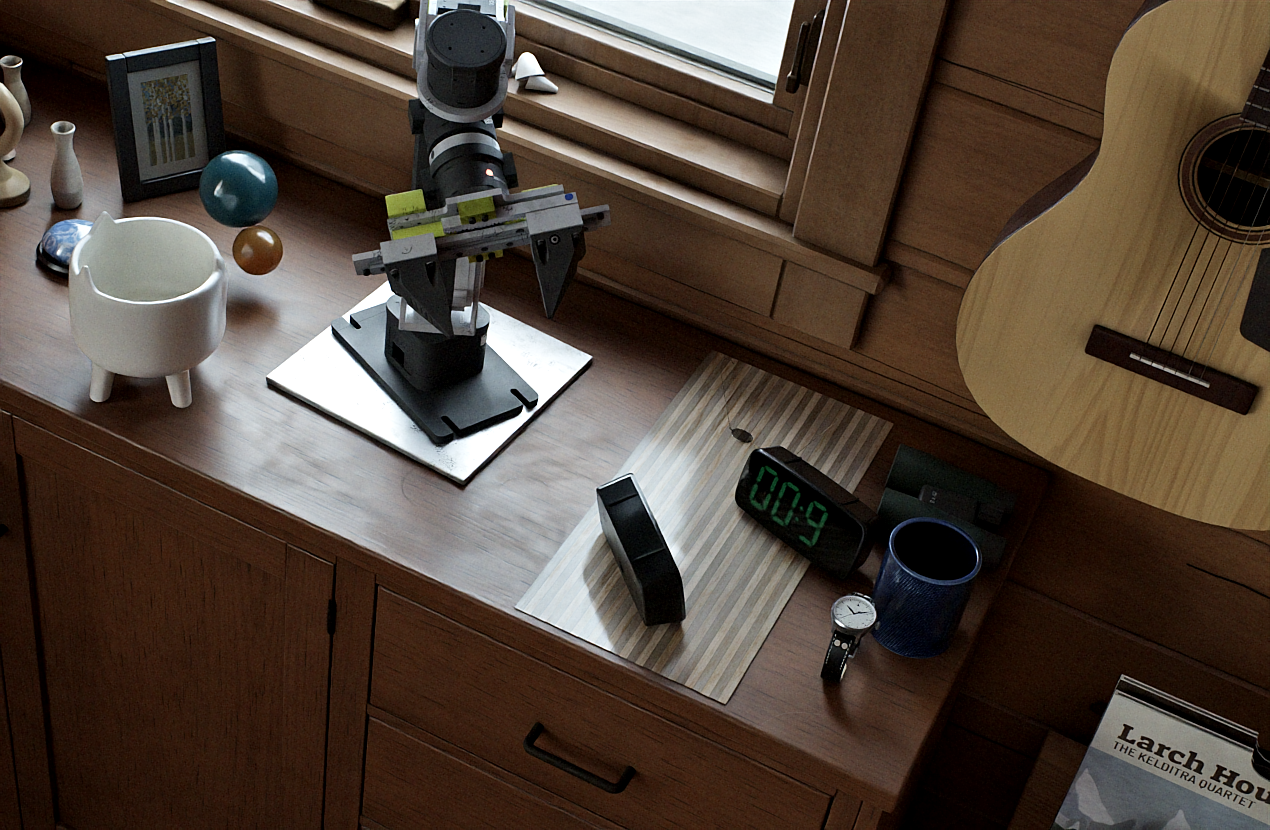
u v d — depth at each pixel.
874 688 1.736
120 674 2.153
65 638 2.163
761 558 1.842
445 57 1.441
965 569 1.766
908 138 1.832
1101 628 2.093
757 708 1.700
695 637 1.753
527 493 1.870
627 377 2.023
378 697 1.940
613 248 2.077
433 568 1.778
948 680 1.755
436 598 1.777
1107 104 1.574
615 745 1.810
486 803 1.960
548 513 1.853
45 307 1.988
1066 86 1.749
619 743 1.806
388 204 1.477
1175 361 1.658
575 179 2.046
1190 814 1.825
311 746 2.046
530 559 1.803
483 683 1.848
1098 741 1.827
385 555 1.783
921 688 1.743
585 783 1.865
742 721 1.687
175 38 2.193
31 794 2.394
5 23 2.332
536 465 1.902
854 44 1.800
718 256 2.018
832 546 1.817
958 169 1.848
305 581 1.884
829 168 1.891
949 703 2.117
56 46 2.315
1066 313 1.691
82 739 2.275
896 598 1.735
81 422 1.872
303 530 1.810
